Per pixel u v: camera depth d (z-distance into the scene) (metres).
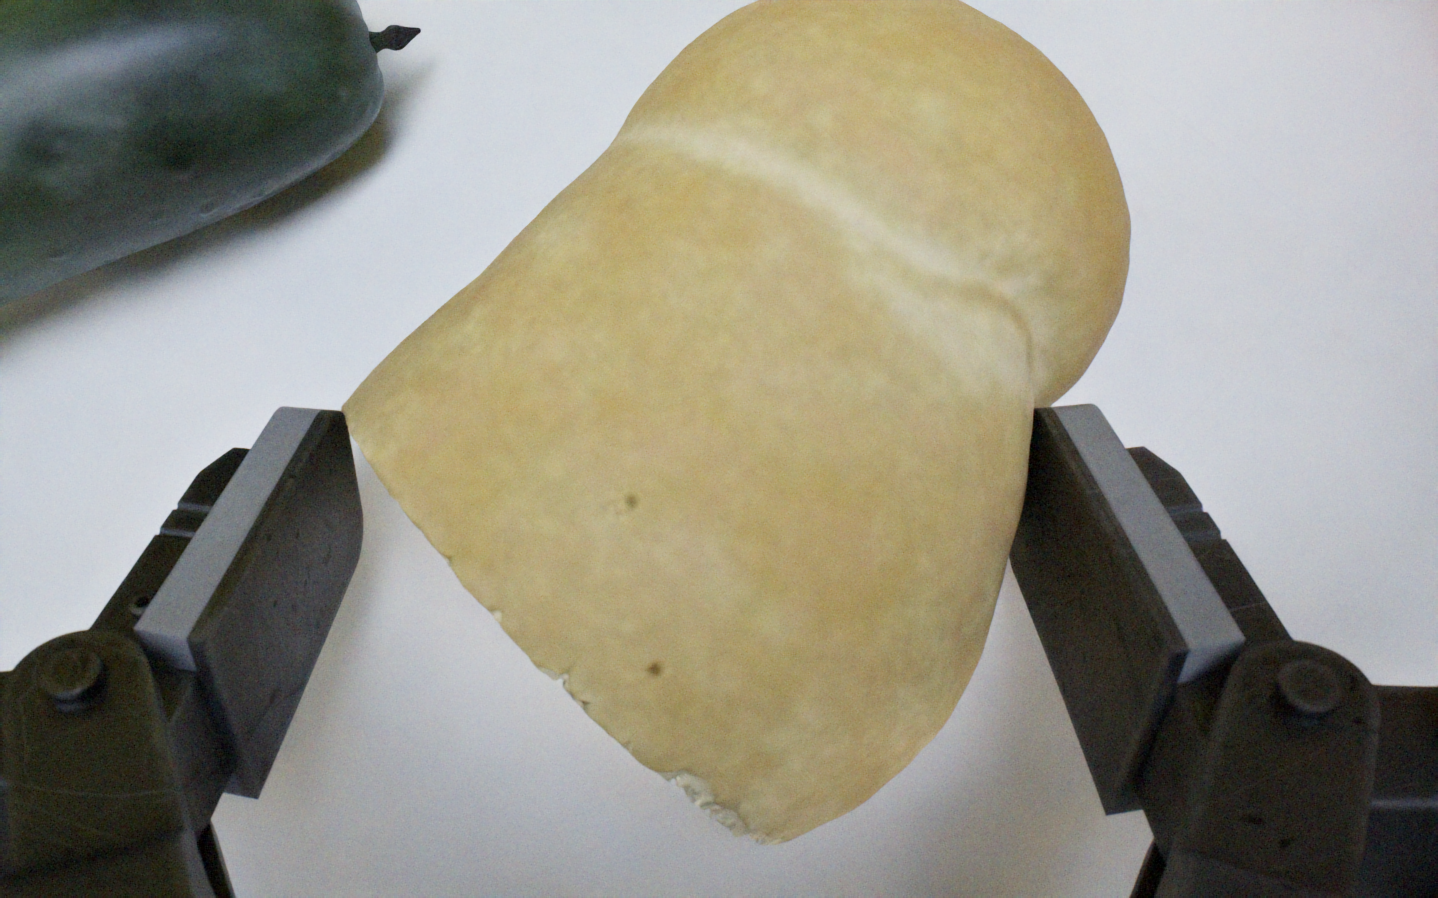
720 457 0.083
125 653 0.064
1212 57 0.134
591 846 0.091
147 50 0.117
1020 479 0.085
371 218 0.144
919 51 0.104
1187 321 0.113
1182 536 0.072
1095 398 0.111
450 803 0.096
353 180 0.148
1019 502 0.085
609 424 0.086
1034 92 0.102
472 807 0.096
